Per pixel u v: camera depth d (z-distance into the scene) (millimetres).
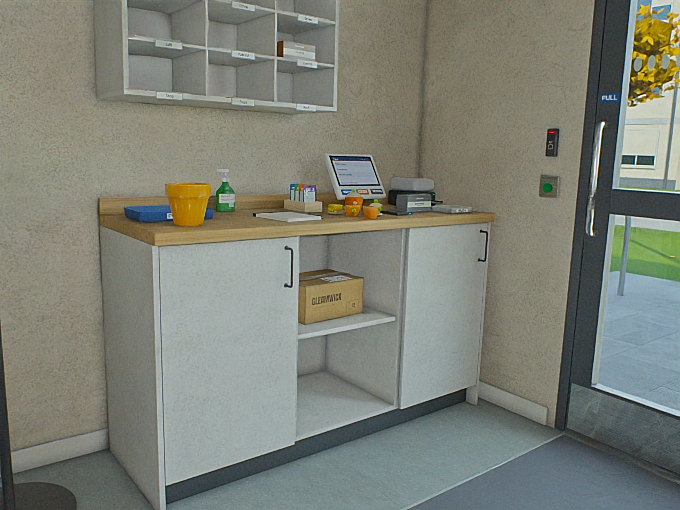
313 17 2173
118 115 2094
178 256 1741
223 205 2279
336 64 2272
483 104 2690
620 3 2163
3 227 1925
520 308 2622
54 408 2112
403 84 2895
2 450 1744
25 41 1881
